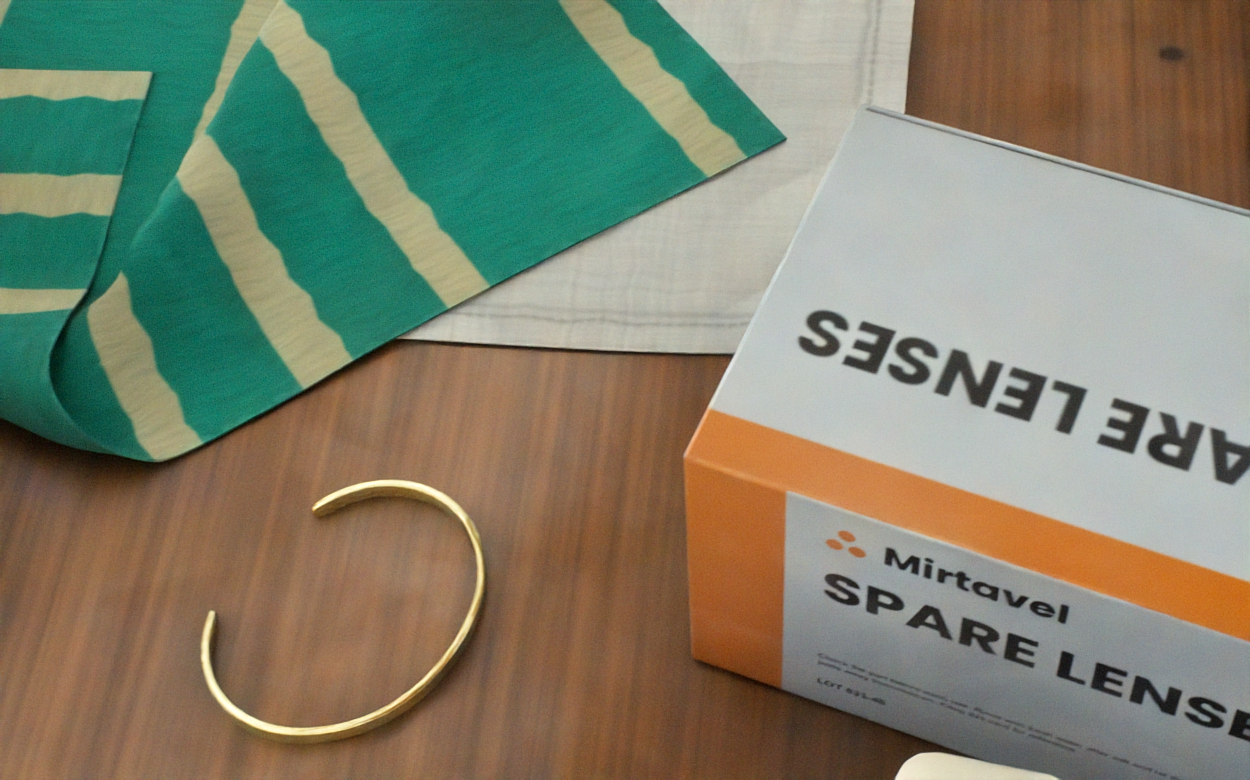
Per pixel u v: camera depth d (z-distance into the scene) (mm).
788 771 448
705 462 405
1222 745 407
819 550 411
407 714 459
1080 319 420
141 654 470
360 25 558
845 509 398
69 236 533
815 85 554
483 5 564
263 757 454
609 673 462
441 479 492
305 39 555
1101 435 405
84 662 469
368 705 460
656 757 451
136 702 463
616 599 473
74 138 551
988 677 421
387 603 474
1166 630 386
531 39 563
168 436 500
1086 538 392
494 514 486
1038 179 439
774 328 421
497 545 482
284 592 477
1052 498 397
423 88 552
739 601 437
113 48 570
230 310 516
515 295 520
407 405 505
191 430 501
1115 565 389
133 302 505
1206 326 417
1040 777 346
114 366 503
